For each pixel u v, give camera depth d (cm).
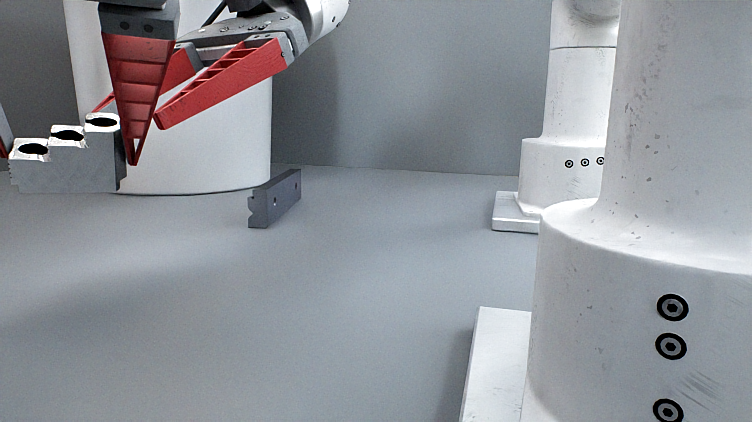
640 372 16.7
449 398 24.7
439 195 75.4
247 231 53.6
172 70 45.3
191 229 53.9
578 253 18.2
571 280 18.6
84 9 66.4
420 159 98.9
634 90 18.4
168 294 36.6
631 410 17.1
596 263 17.5
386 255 46.5
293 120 103.4
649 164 18.0
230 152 73.2
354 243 50.1
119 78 29.7
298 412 23.3
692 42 16.5
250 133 75.5
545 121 59.7
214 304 35.0
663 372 16.3
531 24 89.8
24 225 54.2
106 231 52.5
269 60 41.5
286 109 103.3
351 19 96.9
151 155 69.1
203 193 72.3
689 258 16.2
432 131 97.4
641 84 18.1
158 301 35.3
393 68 96.8
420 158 98.9
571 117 56.5
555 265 19.6
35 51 93.1
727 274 15.0
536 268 22.0
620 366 17.2
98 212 60.6
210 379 25.9
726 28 15.8
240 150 74.4
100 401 23.8
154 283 38.6
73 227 53.8
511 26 90.7
